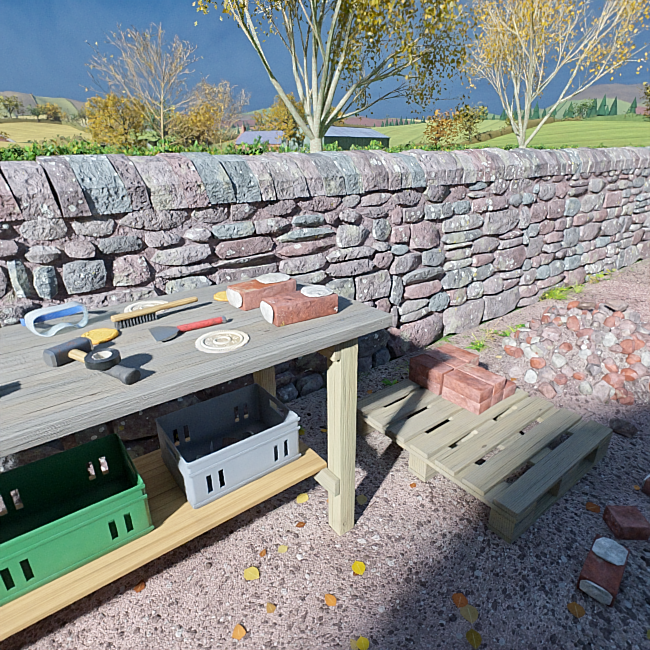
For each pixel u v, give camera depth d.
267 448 1.450
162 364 1.064
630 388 2.442
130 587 1.422
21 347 1.160
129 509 1.200
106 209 1.652
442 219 2.915
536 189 3.488
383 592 1.400
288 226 2.192
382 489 1.820
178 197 1.801
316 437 2.149
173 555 1.529
